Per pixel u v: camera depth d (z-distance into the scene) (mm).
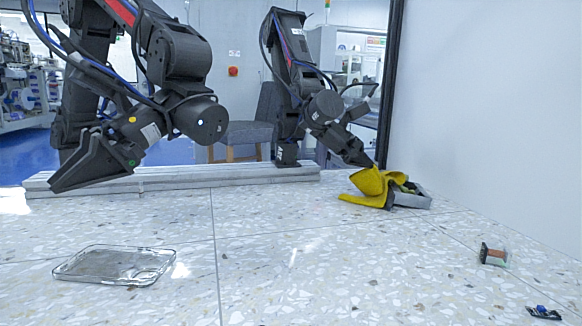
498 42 587
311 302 361
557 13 489
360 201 662
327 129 645
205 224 550
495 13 591
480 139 632
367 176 685
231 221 566
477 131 639
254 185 772
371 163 679
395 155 915
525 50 539
